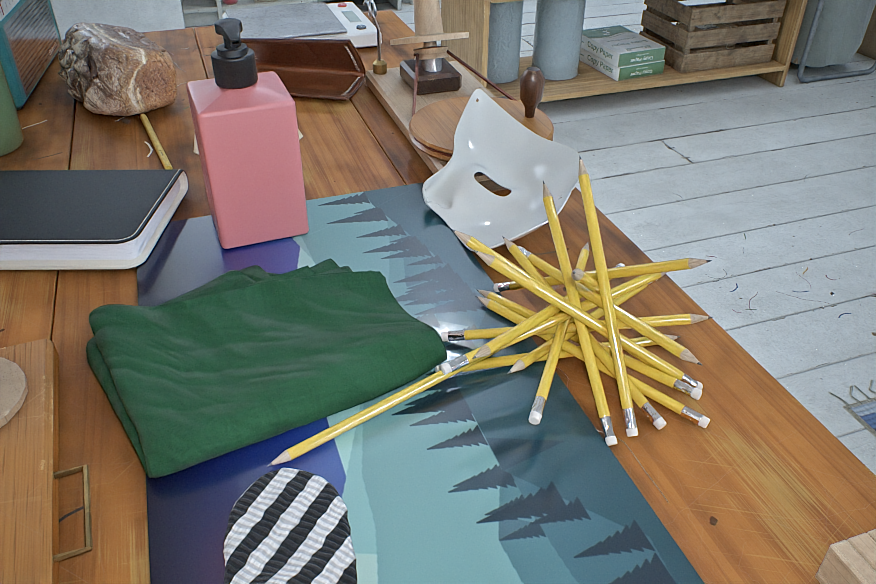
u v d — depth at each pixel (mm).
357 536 422
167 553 412
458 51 2744
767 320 1806
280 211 657
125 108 873
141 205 670
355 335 536
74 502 443
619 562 410
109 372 511
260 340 534
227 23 588
